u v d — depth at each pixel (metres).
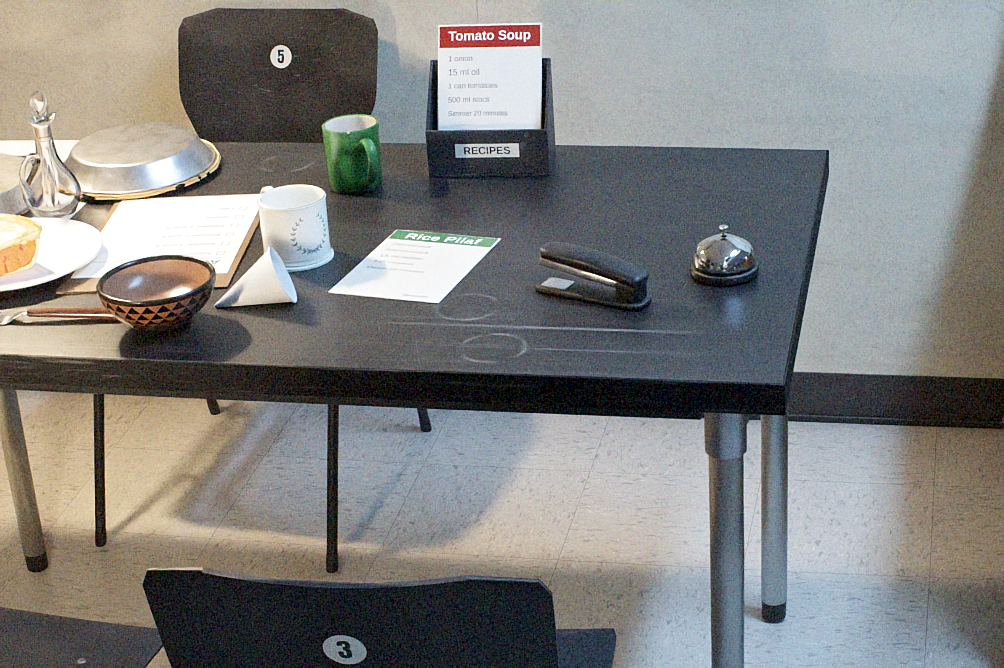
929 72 3.390
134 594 3.292
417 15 3.539
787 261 2.498
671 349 2.287
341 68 3.501
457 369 2.273
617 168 2.836
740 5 3.411
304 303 2.468
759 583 3.214
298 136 3.555
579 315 2.387
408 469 3.638
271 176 2.894
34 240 2.592
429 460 3.665
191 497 3.587
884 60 3.399
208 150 2.951
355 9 3.558
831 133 3.474
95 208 2.823
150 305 2.345
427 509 3.501
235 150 3.010
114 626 2.373
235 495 3.585
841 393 3.675
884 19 3.368
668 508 3.454
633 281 2.374
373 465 3.660
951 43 3.361
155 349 2.371
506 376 2.254
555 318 2.383
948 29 3.351
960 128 3.421
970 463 3.526
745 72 3.460
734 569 2.366
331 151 2.785
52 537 3.479
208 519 3.511
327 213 2.744
